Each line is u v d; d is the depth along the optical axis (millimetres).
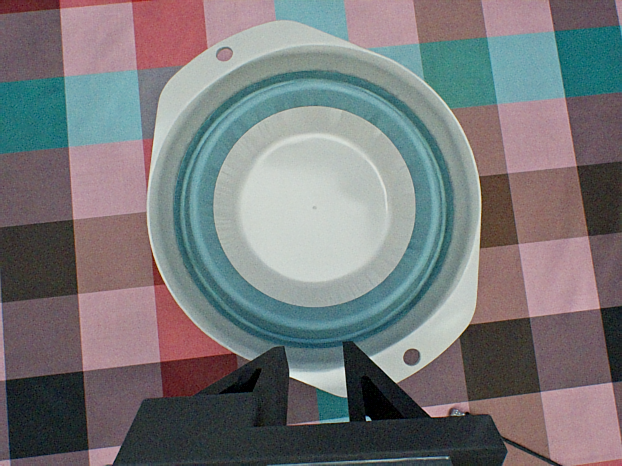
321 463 70
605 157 293
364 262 278
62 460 265
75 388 269
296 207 280
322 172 282
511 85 296
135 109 286
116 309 274
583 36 300
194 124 262
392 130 258
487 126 292
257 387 98
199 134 273
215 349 274
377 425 73
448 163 268
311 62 266
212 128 281
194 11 293
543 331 281
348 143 284
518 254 285
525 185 290
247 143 268
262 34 252
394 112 252
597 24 302
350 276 275
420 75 294
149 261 277
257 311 239
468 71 295
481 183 289
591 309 284
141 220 279
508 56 297
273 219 279
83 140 283
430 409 275
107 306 274
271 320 239
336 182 282
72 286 274
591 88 297
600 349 282
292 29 251
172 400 84
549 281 284
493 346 279
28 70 286
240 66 249
